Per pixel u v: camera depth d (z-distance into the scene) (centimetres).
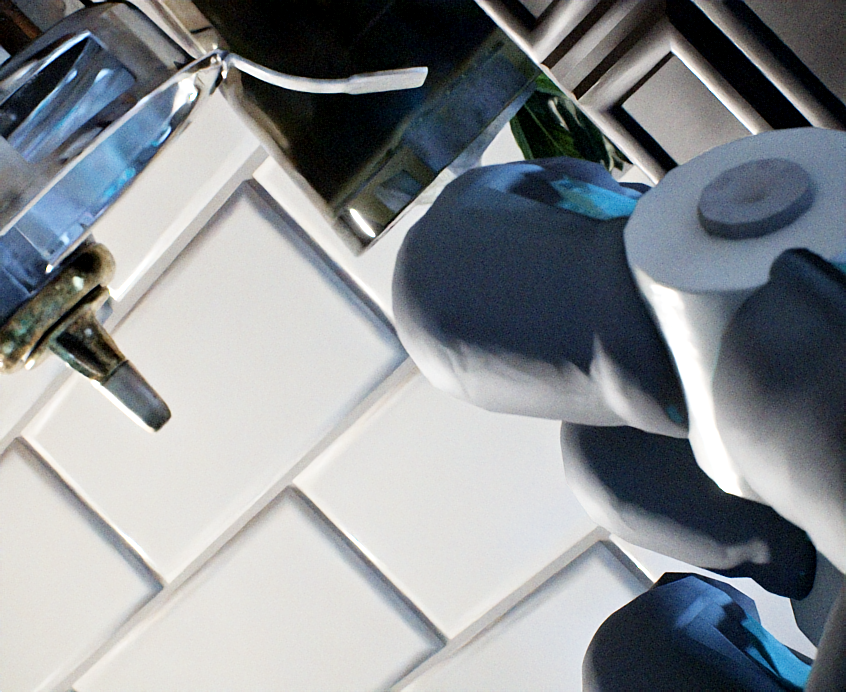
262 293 64.0
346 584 68.1
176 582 71.8
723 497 8.7
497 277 6.5
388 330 62.8
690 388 6.1
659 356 6.2
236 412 66.7
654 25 20.8
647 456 8.8
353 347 63.5
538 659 65.9
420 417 63.5
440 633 67.5
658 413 6.3
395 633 68.1
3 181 29.7
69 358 44.3
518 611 65.4
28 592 75.2
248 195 62.6
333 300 63.0
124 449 69.7
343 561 67.7
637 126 21.9
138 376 45.3
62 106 36.0
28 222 36.5
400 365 63.2
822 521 5.4
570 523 63.0
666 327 6.0
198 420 67.6
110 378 45.1
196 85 34.4
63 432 70.6
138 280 66.2
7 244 43.3
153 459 69.3
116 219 65.3
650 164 22.1
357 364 63.7
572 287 6.3
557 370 6.4
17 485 72.8
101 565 72.8
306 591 69.0
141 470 69.8
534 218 6.5
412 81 33.5
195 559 70.9
